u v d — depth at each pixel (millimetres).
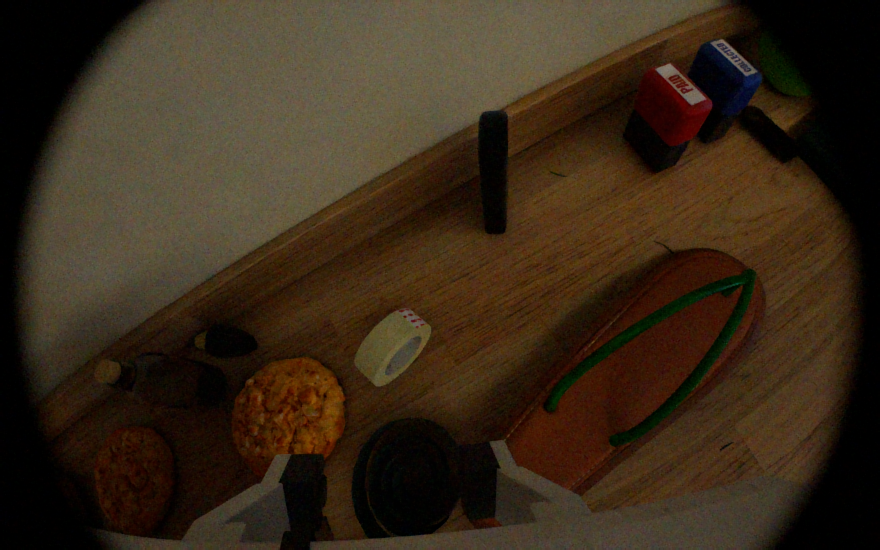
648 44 280
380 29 186
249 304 312
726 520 66
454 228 310
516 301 281
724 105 254
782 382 229
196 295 272
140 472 262
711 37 305
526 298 280
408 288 299
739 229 269
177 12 131
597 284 275
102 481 266
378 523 246
